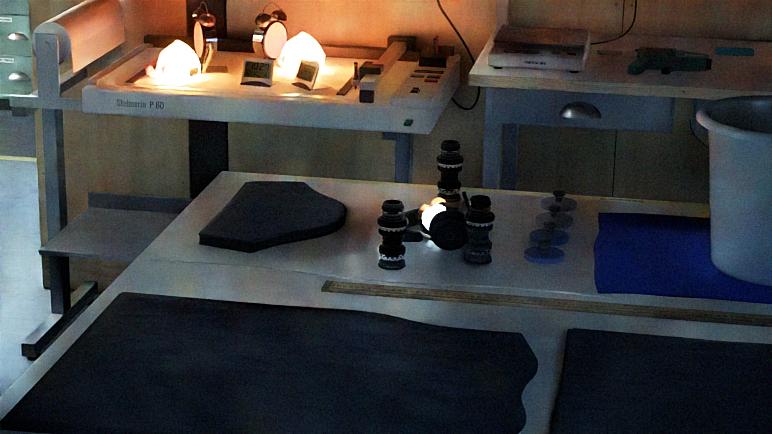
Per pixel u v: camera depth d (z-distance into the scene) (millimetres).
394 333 2559
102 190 5100
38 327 4785
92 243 4704
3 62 7252
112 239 4740
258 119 4338
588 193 4832
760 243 2774
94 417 2255
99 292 5218
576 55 4202
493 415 2282
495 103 4214
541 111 4199
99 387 2349
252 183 3257
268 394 2336
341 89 4408
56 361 2458
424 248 2967
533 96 4191
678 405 2322
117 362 2435
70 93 5025
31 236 5733
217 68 4620
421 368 2432
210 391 2343
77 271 5197
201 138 4993
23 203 6084
